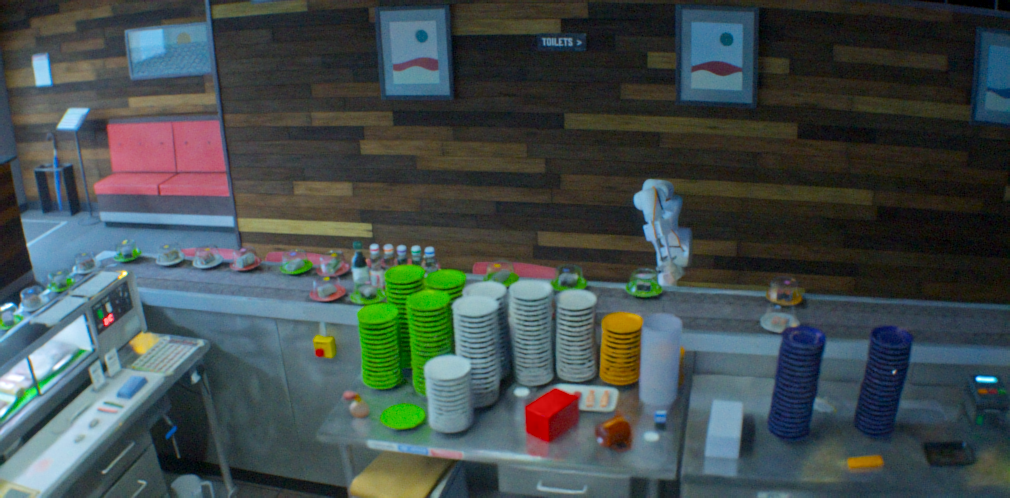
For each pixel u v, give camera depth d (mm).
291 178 6027
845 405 2881
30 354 2702
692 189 5358
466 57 5369
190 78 7263
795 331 2649
